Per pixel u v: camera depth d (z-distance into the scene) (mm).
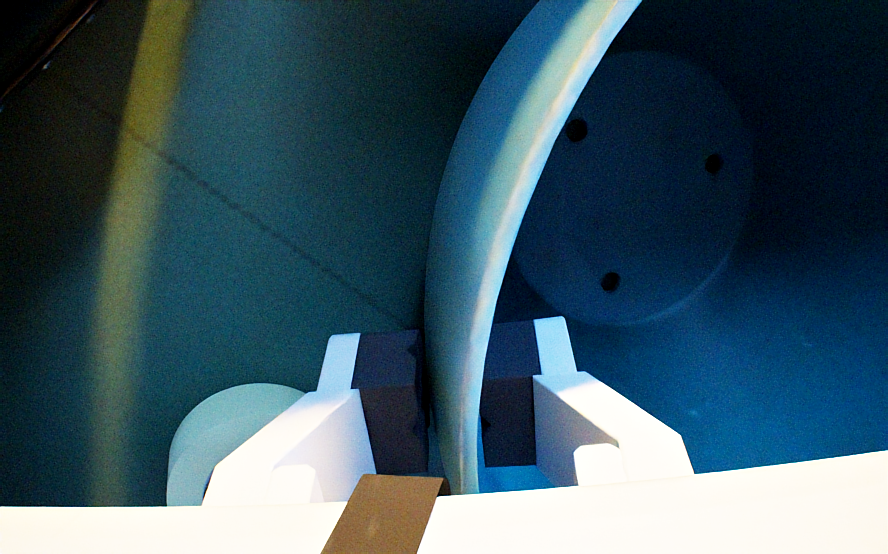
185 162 194
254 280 210
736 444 220
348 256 215
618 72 212
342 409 108
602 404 101
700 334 240
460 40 203
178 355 211
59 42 148
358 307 221
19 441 205
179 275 203
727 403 228
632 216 230
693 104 222
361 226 213
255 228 205
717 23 199
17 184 183
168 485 202
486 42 205
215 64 187
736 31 201
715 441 221
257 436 102
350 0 191
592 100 213
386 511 75
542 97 91
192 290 206
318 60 194
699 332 241
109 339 203
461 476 102
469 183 106
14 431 204
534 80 95
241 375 218
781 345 231
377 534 71
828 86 204
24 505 212
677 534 70
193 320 209
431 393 122
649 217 232
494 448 117
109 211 192
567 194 222
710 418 226
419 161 211
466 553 71
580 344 232
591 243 229
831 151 217
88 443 212
